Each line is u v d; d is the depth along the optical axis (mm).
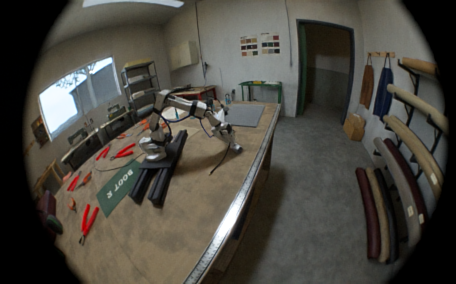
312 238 664
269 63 2275
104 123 1804
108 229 165
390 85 493
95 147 1669
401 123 433
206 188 349
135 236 184
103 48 1245
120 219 215
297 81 2224
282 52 2030
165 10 1759
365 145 1420
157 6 1424
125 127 2310
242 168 410
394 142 650
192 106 348
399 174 355
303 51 1938
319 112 2836
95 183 316
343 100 2899
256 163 421
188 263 156
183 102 351
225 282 453
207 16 2068
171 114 1001
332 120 2396
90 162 457
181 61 2760
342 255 398
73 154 946
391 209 358
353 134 1607
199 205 298
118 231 176
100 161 471
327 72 2757
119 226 192
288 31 1719
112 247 120
